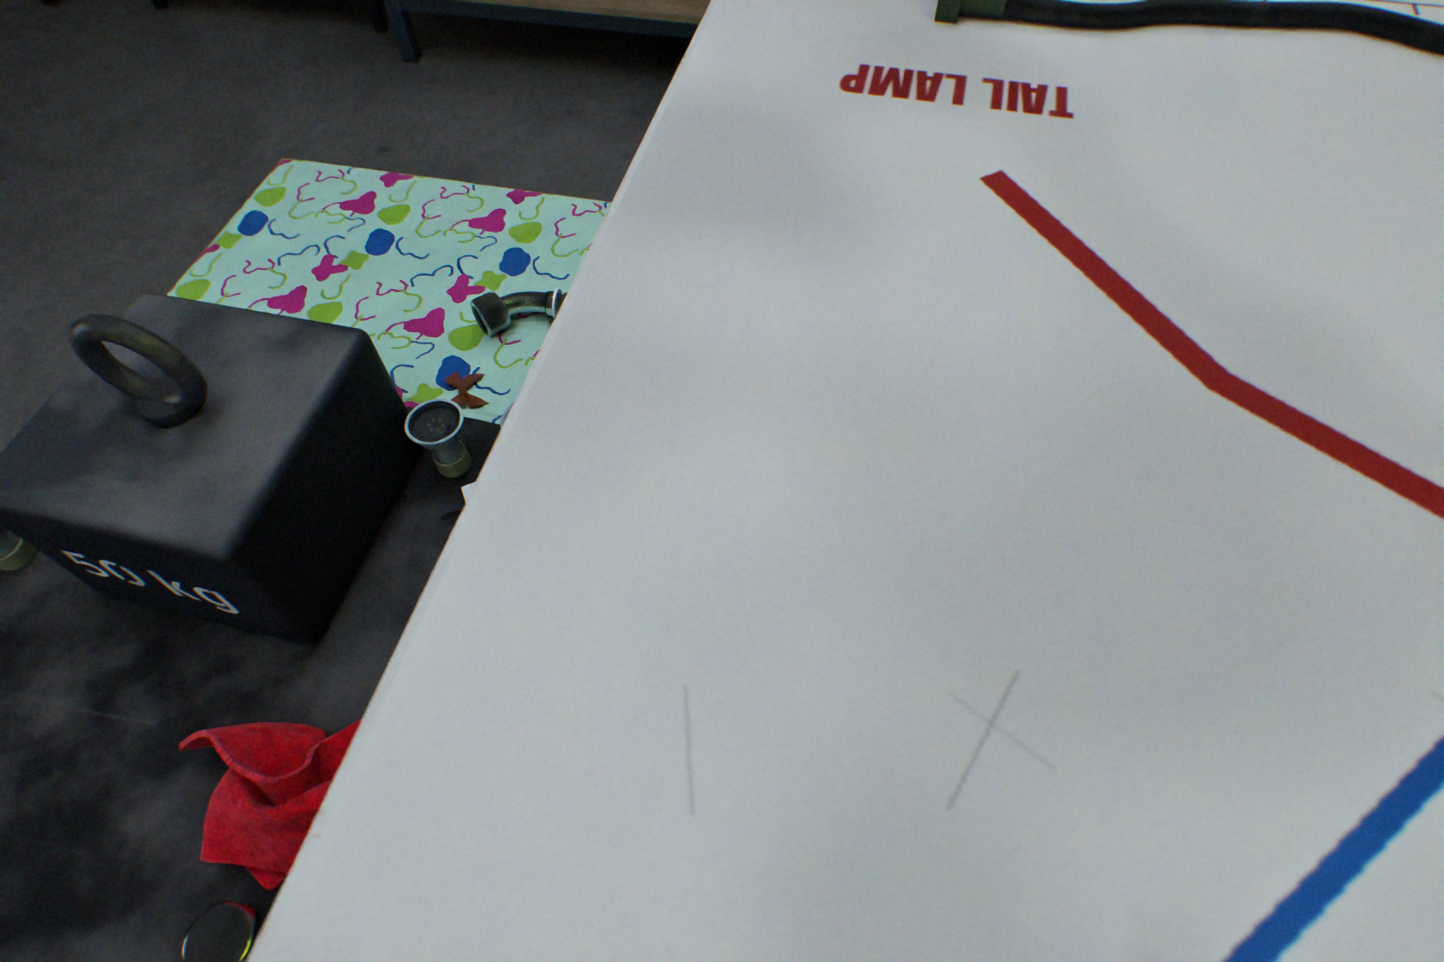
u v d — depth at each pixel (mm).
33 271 1842
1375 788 299
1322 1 597
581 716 325
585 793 308
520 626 347
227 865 580
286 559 608
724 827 300
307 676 657
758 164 511
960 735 316
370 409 677
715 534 368
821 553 361
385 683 335
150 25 2426
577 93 2152
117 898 571
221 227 1904
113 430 604
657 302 448
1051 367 414
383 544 721
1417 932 274
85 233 1909
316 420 613
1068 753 310
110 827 597
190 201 1961
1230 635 334
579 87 2167
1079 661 330
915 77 559
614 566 361
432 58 2271
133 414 612
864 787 306
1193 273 448
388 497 730
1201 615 339
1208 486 373
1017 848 293
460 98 2158
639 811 304
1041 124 526
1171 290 441
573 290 456
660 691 329
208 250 943
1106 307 436
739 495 379
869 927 281
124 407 616
